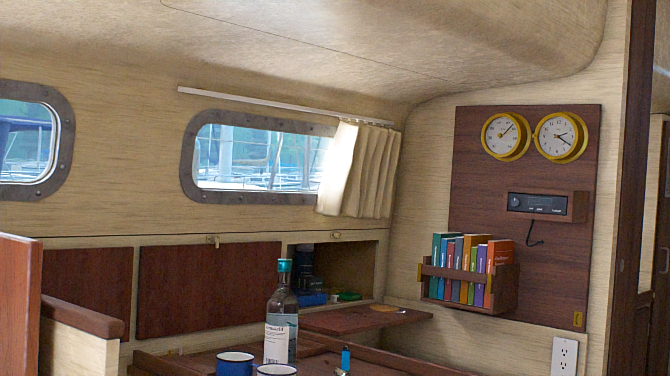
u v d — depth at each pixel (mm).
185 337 1877
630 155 2108
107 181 1659
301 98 2095
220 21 1492
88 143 1606
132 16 1437
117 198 1687
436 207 2422
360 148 2227
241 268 1994
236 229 1991
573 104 2095
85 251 1623
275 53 1777
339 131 2215
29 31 1429
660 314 2969
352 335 2411
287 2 1372
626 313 2179
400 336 2476
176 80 1758
